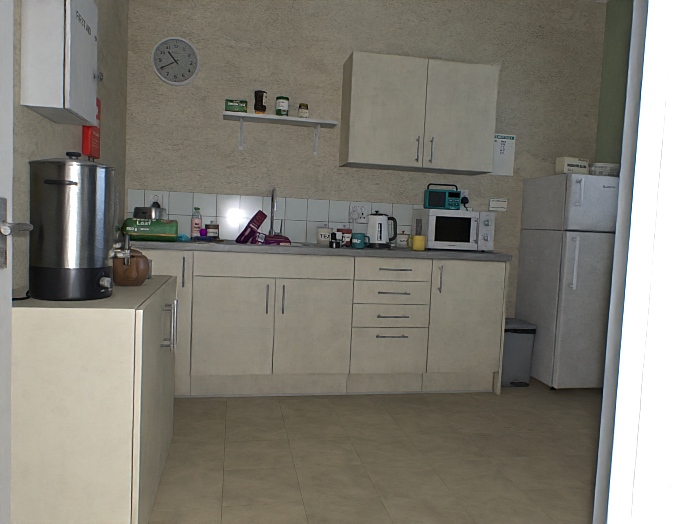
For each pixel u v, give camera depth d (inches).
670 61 17.94
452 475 92.84
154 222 120.87
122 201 137.34
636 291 19.77
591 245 140.66
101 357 58.61
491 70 143.57
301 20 145.65
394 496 84.71
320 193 150.09
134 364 59.75
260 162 146.27
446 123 142.20
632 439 19.73
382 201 153.74
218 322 124.11
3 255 45.54
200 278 122.60
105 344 58.60
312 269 127.50
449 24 153.79
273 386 130.31
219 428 108.78
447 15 153.48
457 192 145.08
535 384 150.67
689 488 17.23
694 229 17.36
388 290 131.55
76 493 59.14
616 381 40.12
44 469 58.31
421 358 134.53
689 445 17.28
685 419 17.47
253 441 103.19
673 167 17.67
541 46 159.77
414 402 130.45
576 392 144.87
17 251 71.81
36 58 71.11
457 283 134.95
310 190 149.49
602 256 141.53
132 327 59.02
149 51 138.76
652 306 18.36
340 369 130.63
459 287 135.13
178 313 122.22
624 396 20.20
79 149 98.49
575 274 137.74
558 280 142.37
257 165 146.18
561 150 163.51
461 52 155.09
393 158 140.09
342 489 86.18
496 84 144.14
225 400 125.62
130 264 74.21
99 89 111.20
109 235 65.33
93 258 63.17
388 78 138.29
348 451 100.65
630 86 39.67
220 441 102.48
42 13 70.86
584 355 142.64
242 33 142.91
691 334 17.34
